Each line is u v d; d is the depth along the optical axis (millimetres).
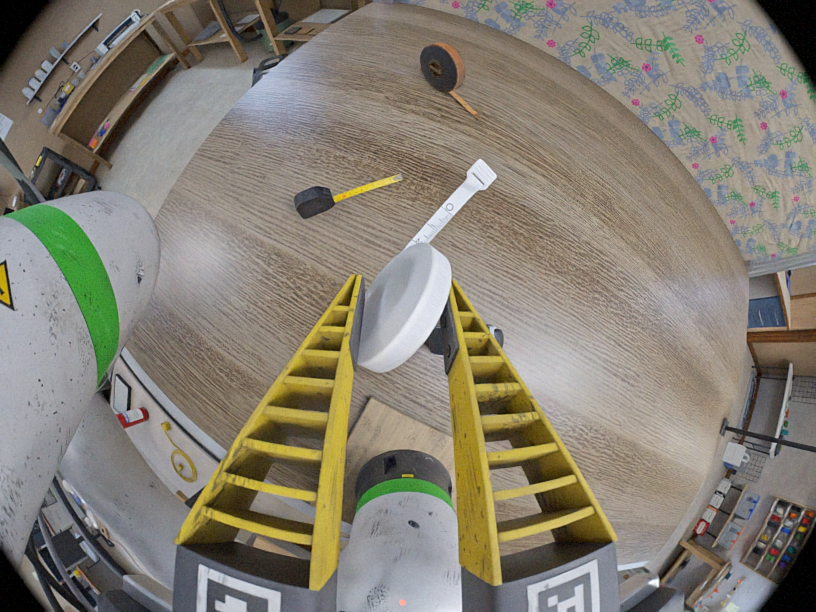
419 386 365
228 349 361
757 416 1017
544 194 396
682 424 367
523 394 61
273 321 367
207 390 354
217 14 753
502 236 386
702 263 404
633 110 430
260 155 390
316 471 350
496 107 410
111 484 92
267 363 362
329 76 409
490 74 421
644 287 389
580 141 412
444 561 144
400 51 421
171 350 357
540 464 55
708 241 413
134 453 140
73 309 51
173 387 351
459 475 58
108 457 105
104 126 984
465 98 410
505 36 443
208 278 370
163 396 352
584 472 357
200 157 389
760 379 1173
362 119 399
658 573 1008
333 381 60
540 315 378
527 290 380
